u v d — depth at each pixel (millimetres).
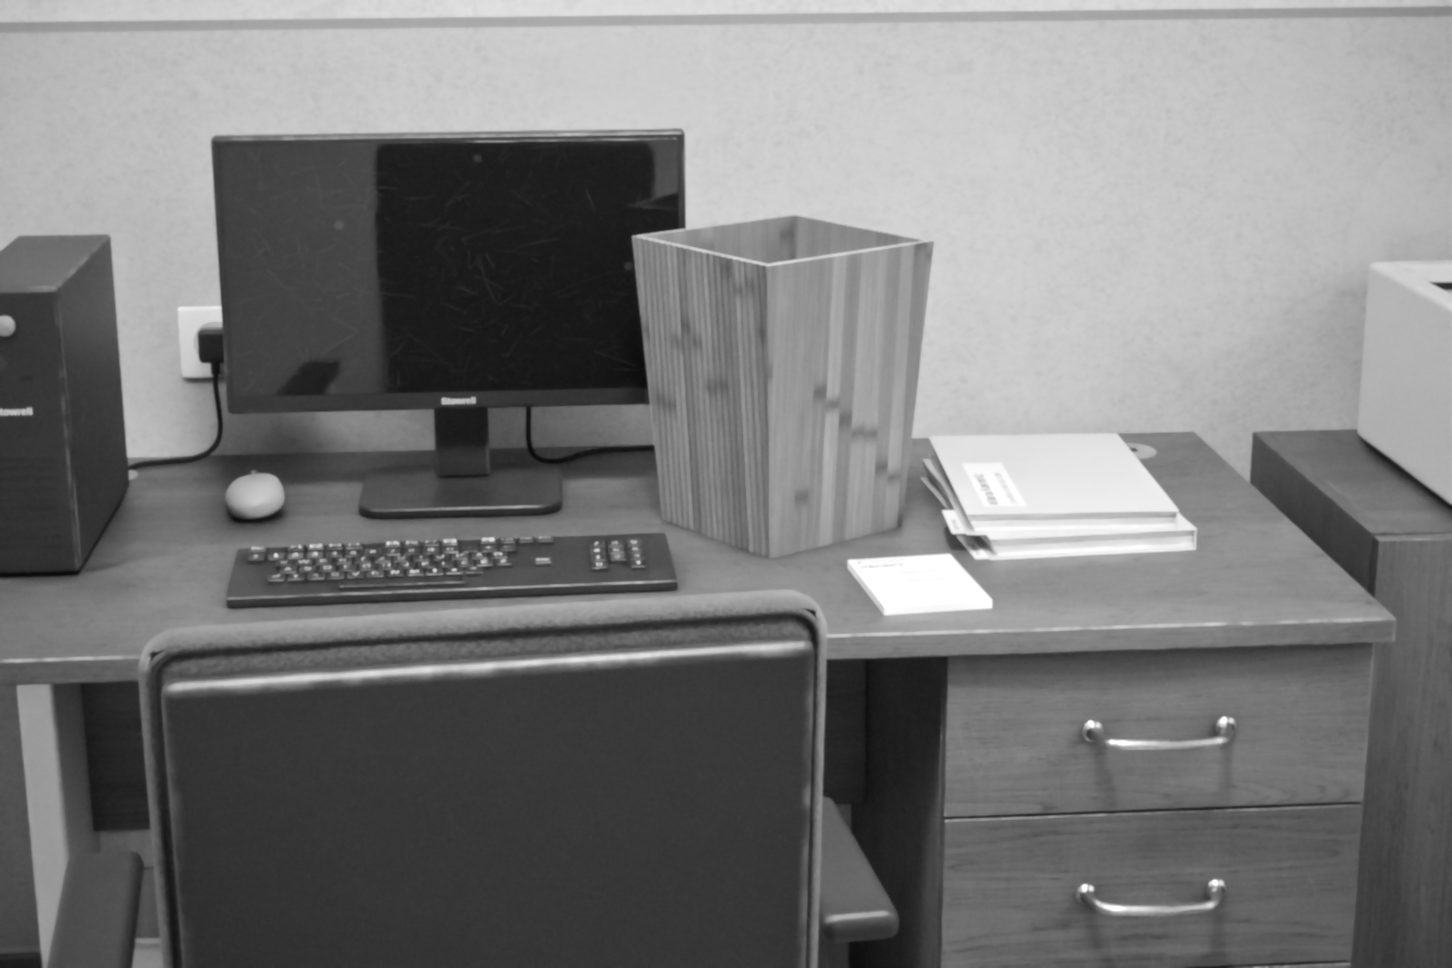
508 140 2507
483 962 1511
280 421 2816
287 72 2707
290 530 2493
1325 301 2876
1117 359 2876
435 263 2536
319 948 1486
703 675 1468
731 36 2734
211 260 2758
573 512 2553
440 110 2732
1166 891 2287
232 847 1451
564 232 2538
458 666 1440
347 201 2511
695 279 2376
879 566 2338
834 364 2369
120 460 2584
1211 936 2304
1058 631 2183
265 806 1445
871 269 2365
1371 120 2820
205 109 2711
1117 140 2803
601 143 2515
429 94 2726
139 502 2598
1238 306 2870
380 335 2553
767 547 2387
